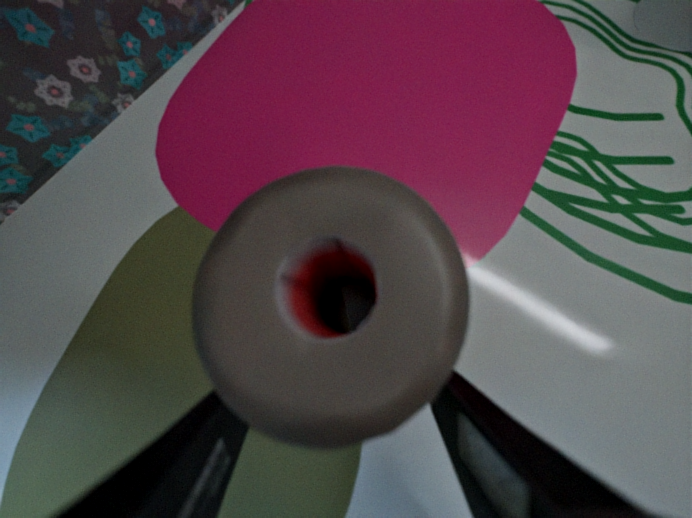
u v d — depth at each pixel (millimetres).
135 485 50
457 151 177
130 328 160
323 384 62
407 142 183
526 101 184
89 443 143
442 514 122
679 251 147
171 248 173
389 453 130
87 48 178
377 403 59
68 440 144
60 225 186
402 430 133
